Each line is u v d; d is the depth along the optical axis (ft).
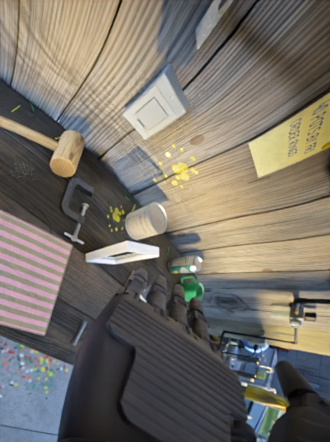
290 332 2.671
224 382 0.219
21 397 4.612
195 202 1.751
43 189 1.530
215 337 9.385
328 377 8.894
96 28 0.831
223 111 0.908
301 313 1.956
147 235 1.912
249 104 0.838
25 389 4.648
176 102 0.905
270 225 1.426
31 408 4.767
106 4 0.770
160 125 1.097
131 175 1.844
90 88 1.134
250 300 2.663
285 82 0.756
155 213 1.770
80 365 0.215
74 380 0.204
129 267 2.075
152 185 1.845
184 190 1.693
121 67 0.931
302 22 0.669
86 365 0.205
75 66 1.011
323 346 2.462
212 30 0.723
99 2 0.774
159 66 0.860
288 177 1.027
